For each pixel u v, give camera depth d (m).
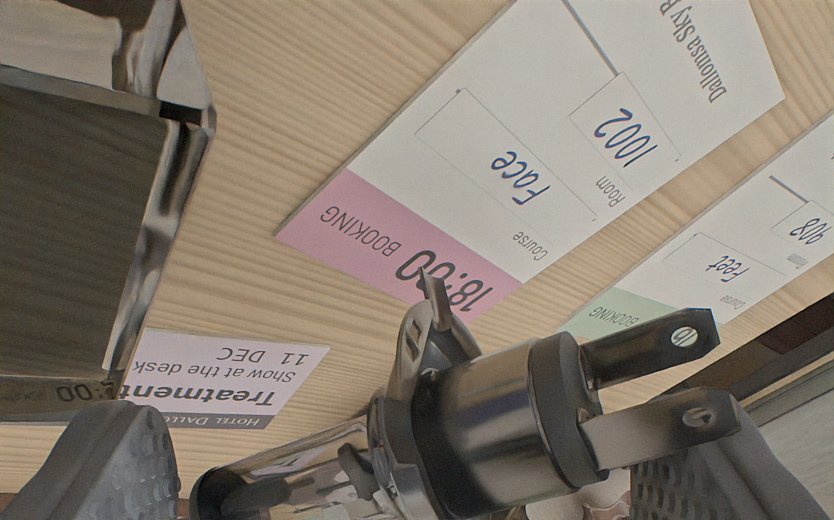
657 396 0.110
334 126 0.182
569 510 1.064
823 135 0.241
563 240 0.252
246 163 0.185
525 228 0.240
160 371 0.256
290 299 0.241
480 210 0.225
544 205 0.232
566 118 0.200
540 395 0.094
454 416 0.099
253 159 0.184
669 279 0.299
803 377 1.080
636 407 0.090
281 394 0.295
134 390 0.262
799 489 0.086
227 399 0.286
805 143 0.242
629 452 0.095
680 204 0.256
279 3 0.150
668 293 0.310
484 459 0.098
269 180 0.192
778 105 0.223
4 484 0.300
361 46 0.164
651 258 0.280
